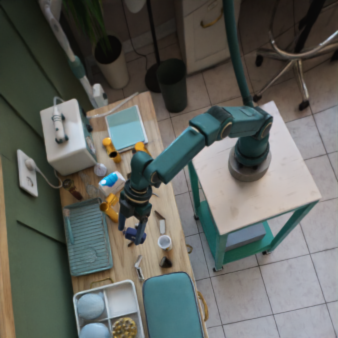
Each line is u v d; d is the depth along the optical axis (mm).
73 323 982
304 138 1747
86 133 978
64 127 953
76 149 928
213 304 1659
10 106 914
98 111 1084
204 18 1640
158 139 1014
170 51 2041
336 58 1775
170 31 2051
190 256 1737
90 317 879
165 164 528
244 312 1621
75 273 936
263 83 1865
